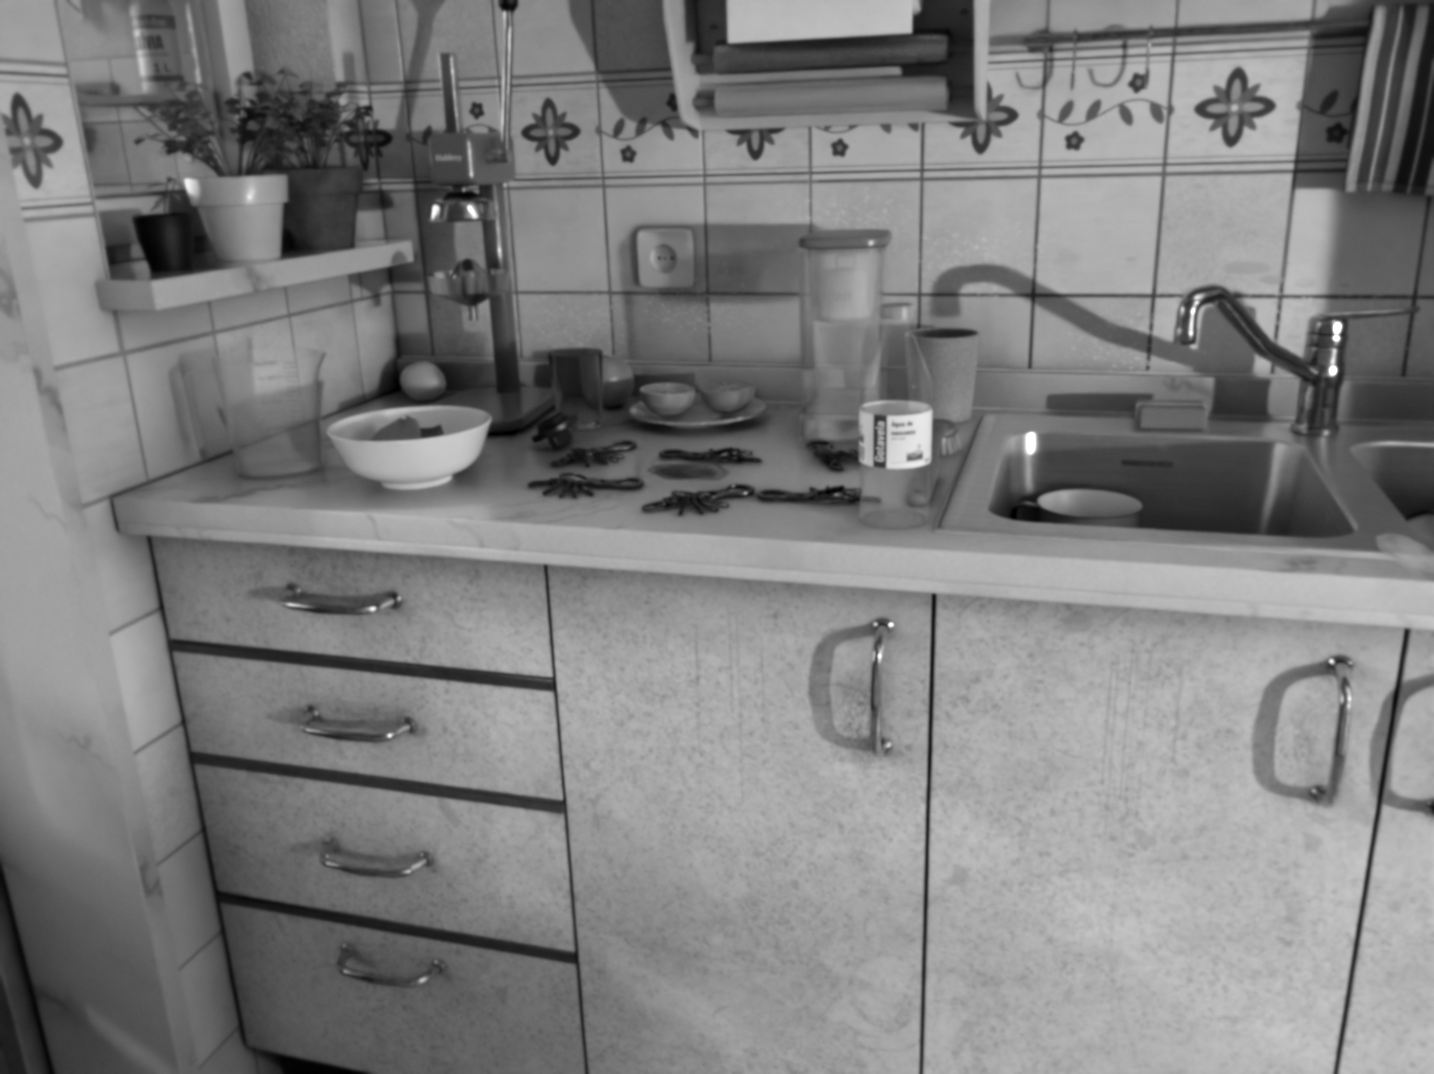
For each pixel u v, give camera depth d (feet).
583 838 4.363
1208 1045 3.900
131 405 4.417
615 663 4.093
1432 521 4.245
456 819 4.506
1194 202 4.869
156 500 4.278
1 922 4.839
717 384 5.311
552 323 5.835
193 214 5.169
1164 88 4.772
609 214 5.583
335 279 5.571
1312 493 4.215
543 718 4.249
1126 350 5.119
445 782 4.466
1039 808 3.810
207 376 4.793
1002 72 4.922
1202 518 4.758
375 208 5.847
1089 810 3.764
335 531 4.094
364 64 5.693
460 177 4.952
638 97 5.376
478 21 5.477
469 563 4.136
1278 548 3.408
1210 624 3.476
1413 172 4.489
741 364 5.606
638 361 5.751
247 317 5.000
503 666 4.229
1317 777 3.525
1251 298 4.918
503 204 5.365
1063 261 5.081
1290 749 3.522
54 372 4.050
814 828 4.071
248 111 5.066
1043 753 3.748
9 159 3.831
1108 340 5.127
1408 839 3.505
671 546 3.747
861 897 4.103
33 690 4.422
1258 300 4.911
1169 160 4.845
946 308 5.279
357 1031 5.013
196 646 4.603
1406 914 3.577
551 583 4.067
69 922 4.768
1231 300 4.276
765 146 5.285
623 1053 4.630
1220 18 4.644
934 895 4.018
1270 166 4.750
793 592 3.821
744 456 4.518
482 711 4.316
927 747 3.861
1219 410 5.021
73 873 4.671
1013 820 3.849
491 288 5.066
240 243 4.822
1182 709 3.578
